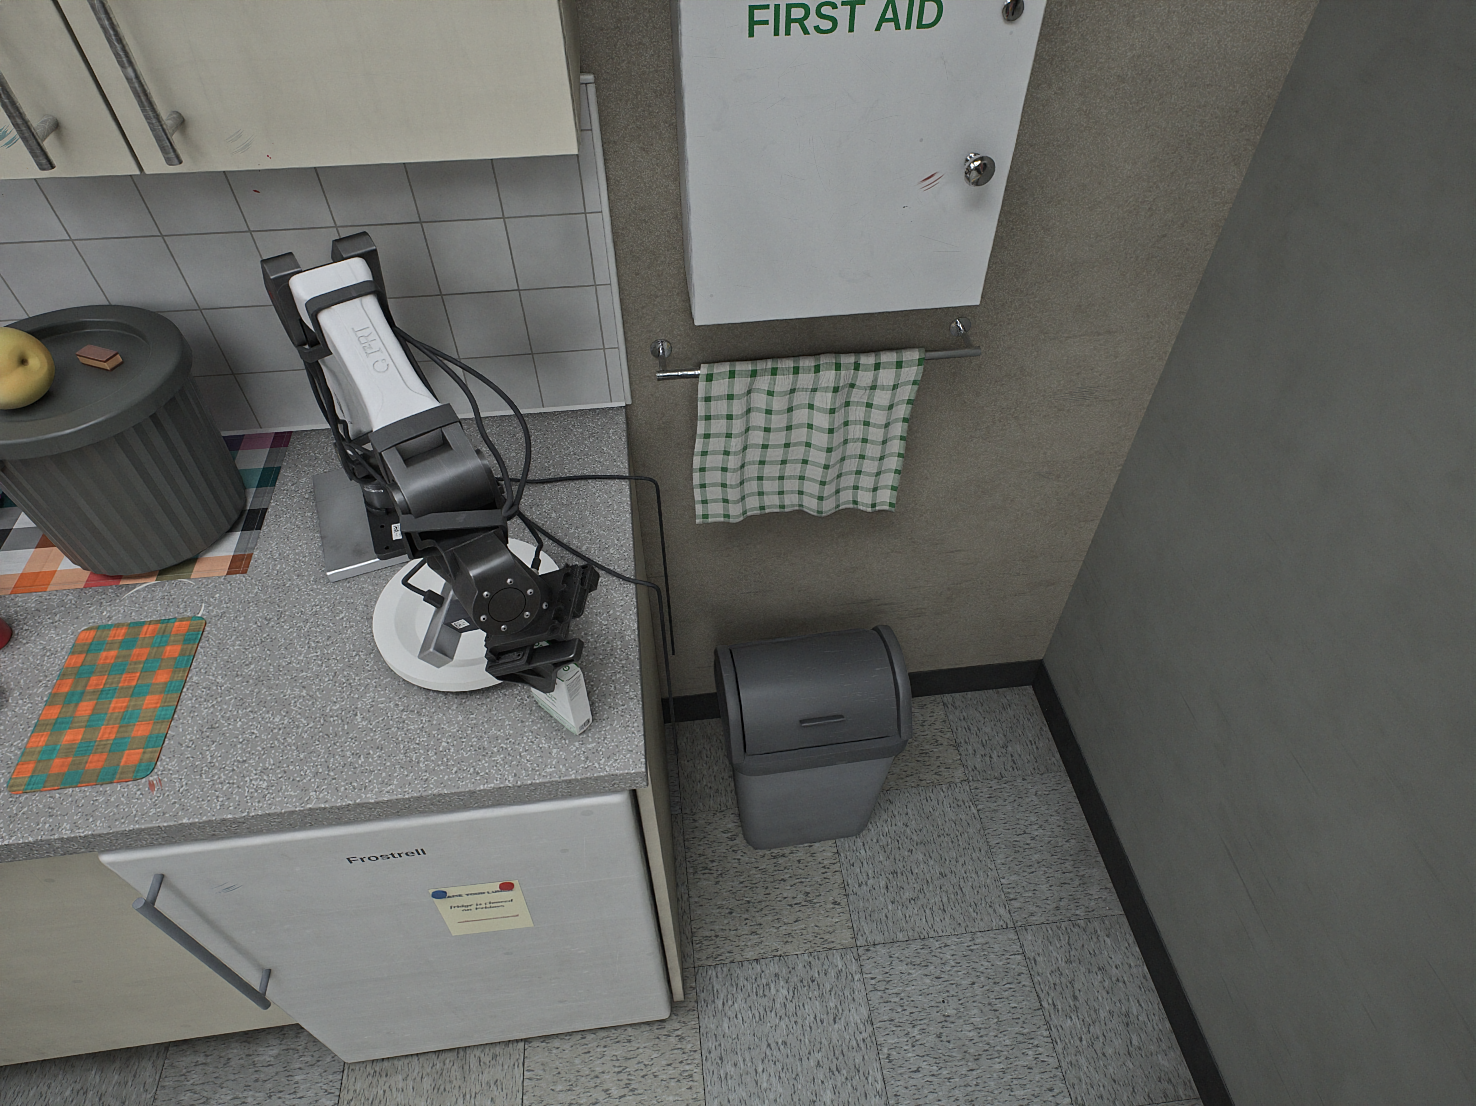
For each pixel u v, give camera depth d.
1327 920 1.193
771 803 1.658
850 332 1.324
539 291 1.207
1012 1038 1.601
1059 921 1.737
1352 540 1.086
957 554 1.724
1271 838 1.289
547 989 1.397
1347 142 1.043
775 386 1.277
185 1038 1.465
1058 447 1.548
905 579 1.761
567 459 1.277
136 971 1.255
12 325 1.066
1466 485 0.930
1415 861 1.040
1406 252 0.977
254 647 1.059
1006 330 1.356
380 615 1.051
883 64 0.914
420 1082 1.559
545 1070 1.569
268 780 0.944
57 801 0.930
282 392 1.274
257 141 0.756
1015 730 2.016
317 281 0.770
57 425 0.945
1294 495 1.177
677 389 1.362
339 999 1.318
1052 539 1.725
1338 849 1.160
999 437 1.514
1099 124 1.143
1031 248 1.259
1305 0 1.067
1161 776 1.568
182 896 1.028
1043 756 1.972
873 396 1.316
